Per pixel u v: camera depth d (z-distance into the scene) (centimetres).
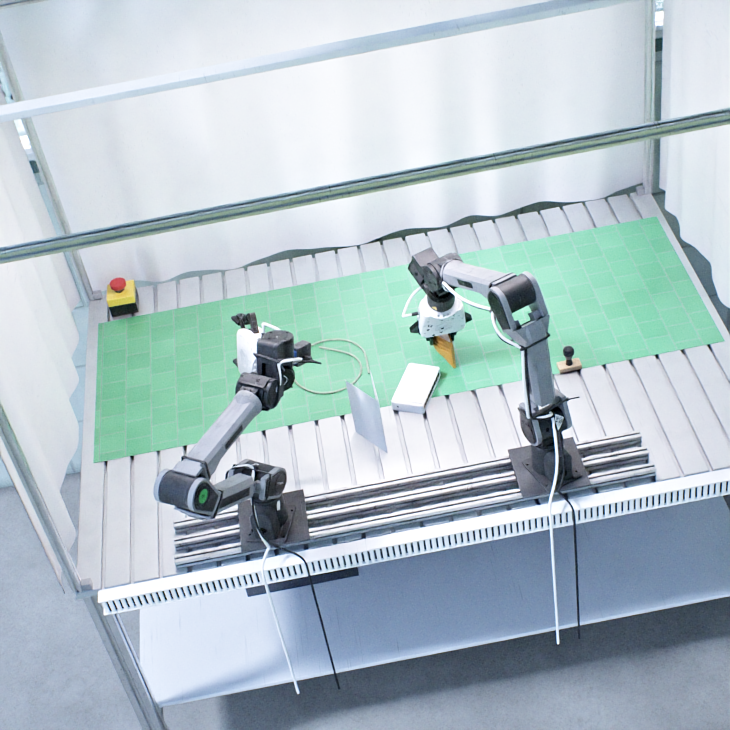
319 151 310.6
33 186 301.9
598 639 314.7
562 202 344.6
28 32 281.2
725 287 288.5
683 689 301.2
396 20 291.6
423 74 300.4
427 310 272.8
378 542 253.6
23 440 243.5
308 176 315.2
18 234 273.9
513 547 310.0
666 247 310.0
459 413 277.2
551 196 329.9
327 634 298.4
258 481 244.3
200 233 321.6
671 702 299.0
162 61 290.0
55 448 275.3
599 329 291.1
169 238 321.6
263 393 238.3
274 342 241.6
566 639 316.0
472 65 302.0
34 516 246.5
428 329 277.6
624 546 305.6
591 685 305.4
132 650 274.3
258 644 299.0
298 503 260.3
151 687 294.1
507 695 306.5
